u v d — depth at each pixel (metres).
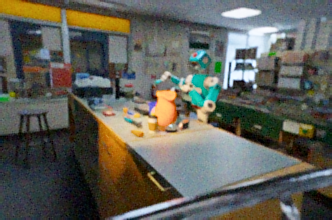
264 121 2.395
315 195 2.443
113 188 1.422
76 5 4.544
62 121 4.095
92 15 4.753
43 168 2.781
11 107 3.695
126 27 5.153
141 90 5.582
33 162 2.938
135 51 5.318
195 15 5.055
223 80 6.971
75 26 4.612
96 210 2.033
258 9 4.490
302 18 5.382
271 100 3.103
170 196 1.392
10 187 2.399
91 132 2.234
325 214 2.160
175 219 0.242
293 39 5.229
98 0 4.137
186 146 1.131
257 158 1.026
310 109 2.689
